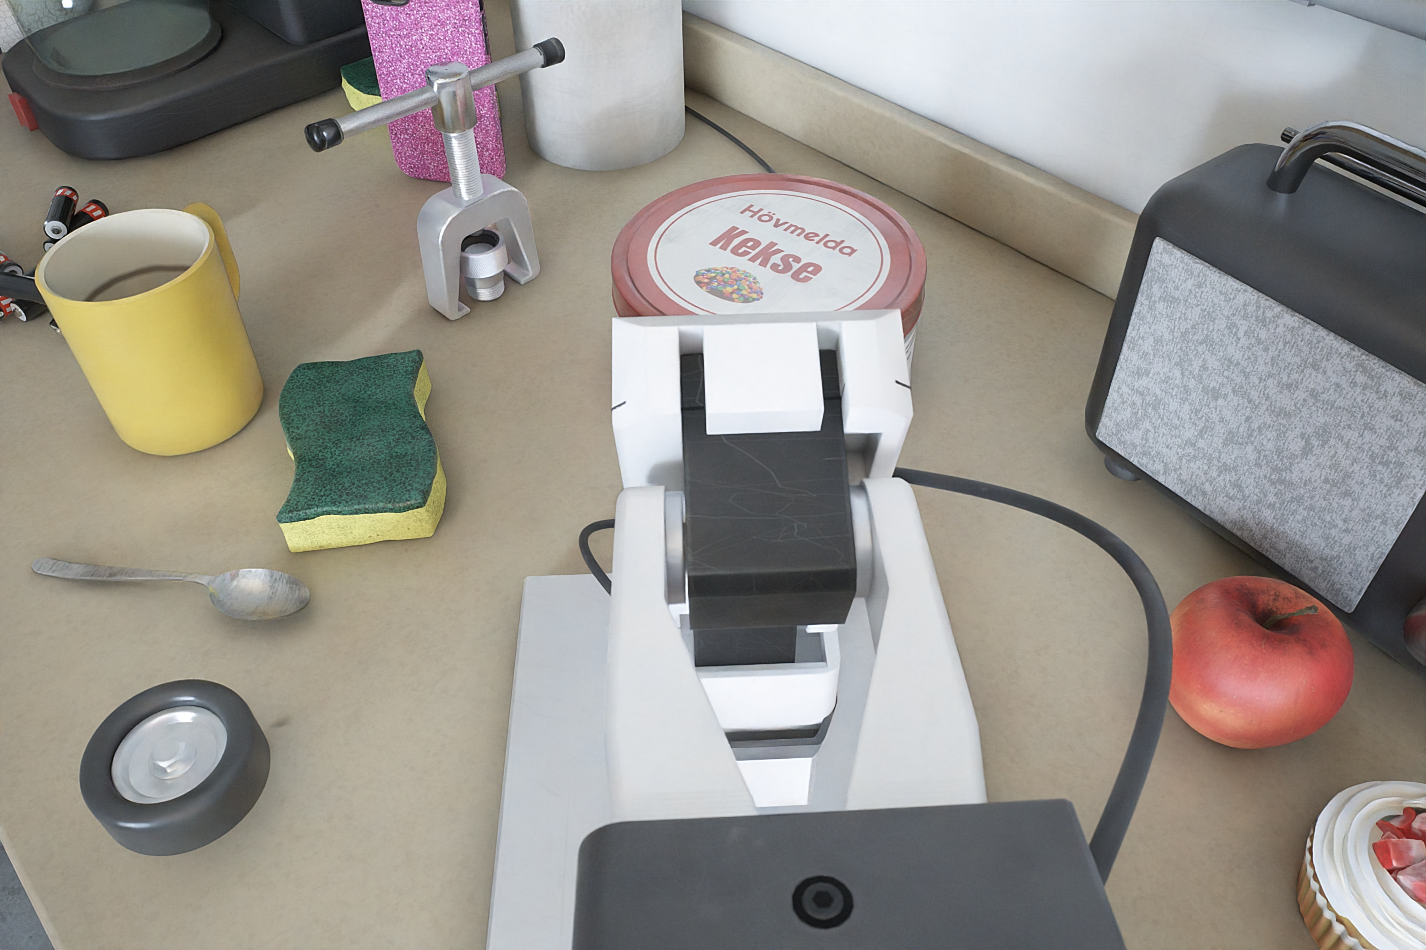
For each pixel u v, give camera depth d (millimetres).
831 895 122
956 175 684
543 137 749
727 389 191
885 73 707
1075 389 589
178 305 505
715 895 123
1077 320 631
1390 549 419
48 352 617
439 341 620
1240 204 430
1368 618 441
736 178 604
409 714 450
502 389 591
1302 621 413
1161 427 485
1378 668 462
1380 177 434
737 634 307
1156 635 167
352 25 814
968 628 479
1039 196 645
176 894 396
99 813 371
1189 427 472
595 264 672
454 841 411
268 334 626
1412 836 362
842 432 197
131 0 868
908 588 176
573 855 393
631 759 150
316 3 786
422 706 452
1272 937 382
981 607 487
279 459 555
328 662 468
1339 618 457
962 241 687
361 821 416
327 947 382
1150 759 143
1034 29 612
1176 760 432
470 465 551
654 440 198
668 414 189
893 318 202
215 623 482
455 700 454
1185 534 516
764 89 773
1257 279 419
